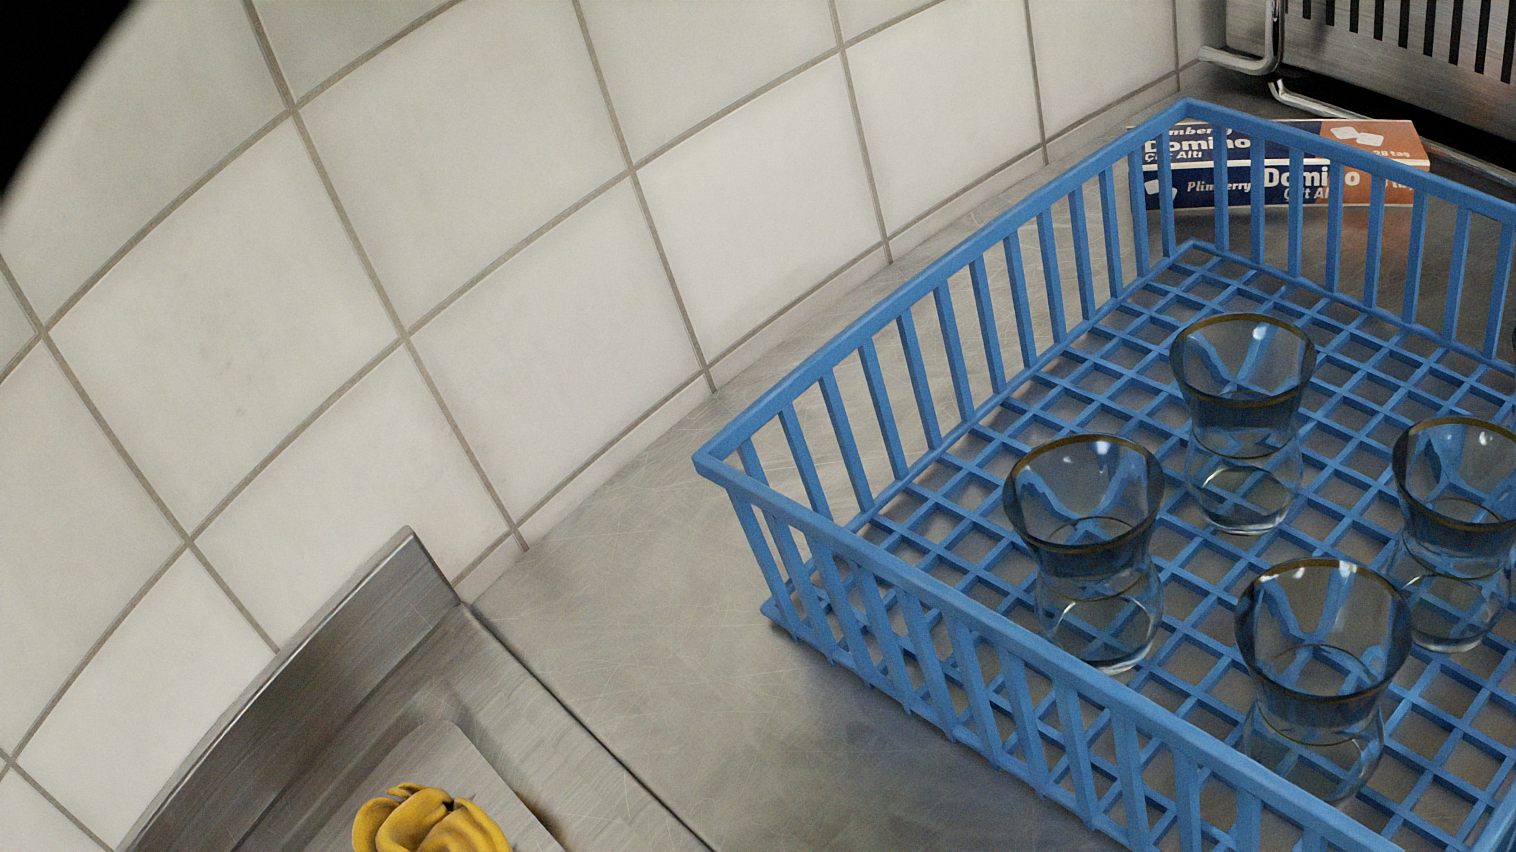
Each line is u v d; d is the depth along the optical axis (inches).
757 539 19.13
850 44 22.77
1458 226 21.73
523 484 23.33
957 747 20.35
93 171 10.52
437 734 21.54
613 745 20.78
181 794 18.41
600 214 20.72
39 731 14.95
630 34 18.27
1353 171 26.71
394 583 21.05
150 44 9.96
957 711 20.69
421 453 20.53
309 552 19.32
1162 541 22.30
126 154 10.93
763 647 21.61
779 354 25.83
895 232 27.94
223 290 14.40
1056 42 27.57
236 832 20.16
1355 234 27.05
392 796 20.90
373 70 14.25
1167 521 22.28
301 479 18.25
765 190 23.85
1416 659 20.82
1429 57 27.17
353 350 17.71
